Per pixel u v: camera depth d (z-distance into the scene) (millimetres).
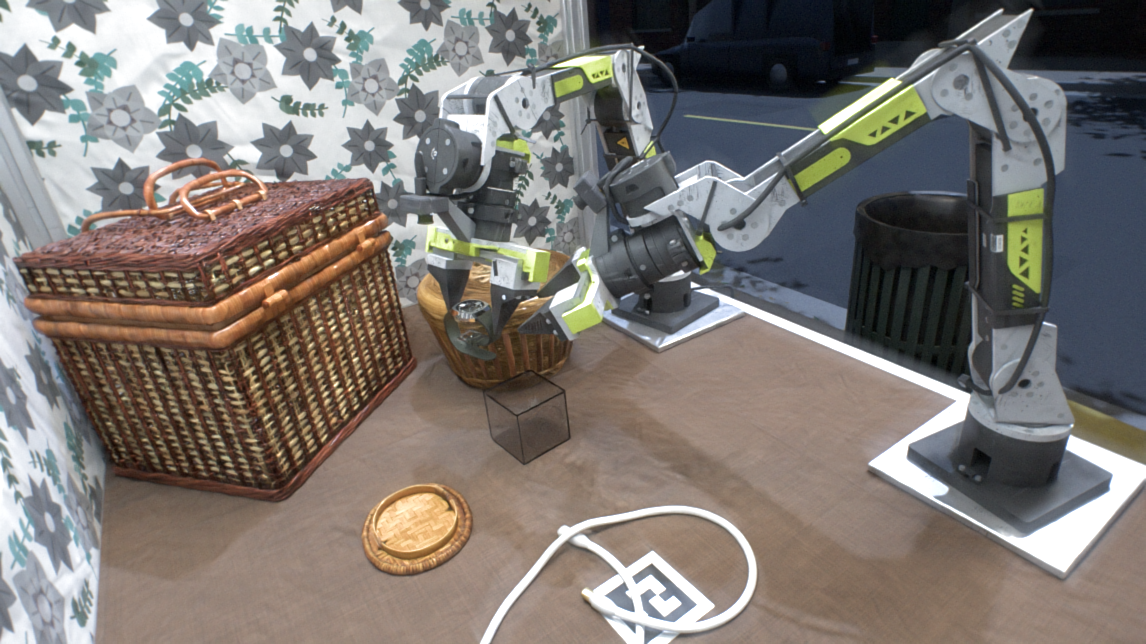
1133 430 1660
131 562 673
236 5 935
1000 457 636
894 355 1852
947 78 499
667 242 605
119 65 880
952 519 642
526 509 704
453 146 601
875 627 538
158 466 790
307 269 762
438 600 600
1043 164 518
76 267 663
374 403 912
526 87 655
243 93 977
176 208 740
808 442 773
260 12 955
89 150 891
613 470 753
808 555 615
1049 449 616
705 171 629
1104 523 606
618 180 604
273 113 1010
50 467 635
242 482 753
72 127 873
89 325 689
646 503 698
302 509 731
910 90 506
